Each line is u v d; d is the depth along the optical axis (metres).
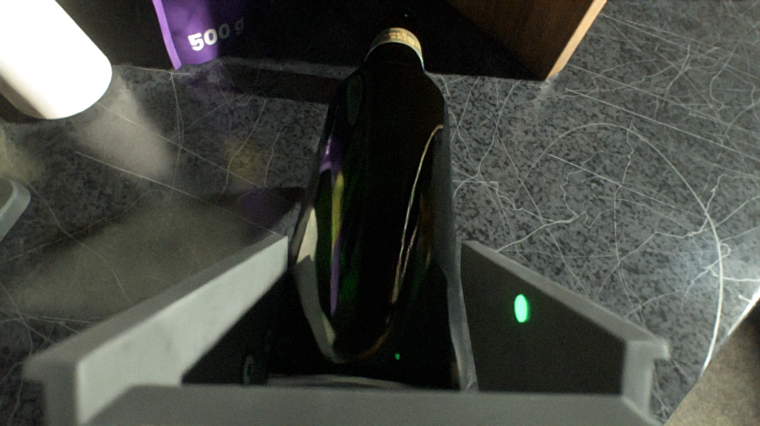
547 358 0.056
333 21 0.269
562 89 0.253
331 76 0.249
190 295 0.051
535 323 0.061
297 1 0.276
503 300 0.075
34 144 0.220
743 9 0.294
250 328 0.078
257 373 0.084
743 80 0.263
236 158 0.221
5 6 0.171
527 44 0.247
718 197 0.224
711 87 0.259
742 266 0.207
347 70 0.252
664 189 0.225
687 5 0.293
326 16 0.271
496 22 0.256
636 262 0.206
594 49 0.269
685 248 0.210
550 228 0.212
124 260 0.195
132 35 0.257
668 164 0.232
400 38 0.207
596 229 0.213
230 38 0.248
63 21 0.200
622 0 0.292
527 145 0.233
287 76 0.248
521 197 0.219
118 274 0.192
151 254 0.197
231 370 0.067
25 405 0.167
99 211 0.205
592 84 0.256
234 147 0.224
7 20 0.175
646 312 0.195
